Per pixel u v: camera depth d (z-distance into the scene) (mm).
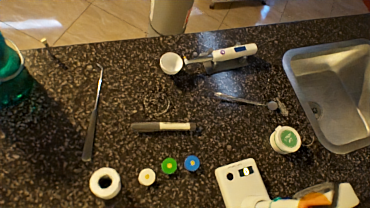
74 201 452
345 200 473
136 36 1664
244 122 600
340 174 609
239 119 600
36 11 1555
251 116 611
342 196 475
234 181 509
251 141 585
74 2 1647
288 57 715
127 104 546
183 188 507
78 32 1570
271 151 588
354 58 897
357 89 916
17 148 462
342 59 916
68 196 453
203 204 504
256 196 471
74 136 494
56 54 551
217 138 567
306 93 904
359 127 902
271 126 614
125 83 564
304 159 601
